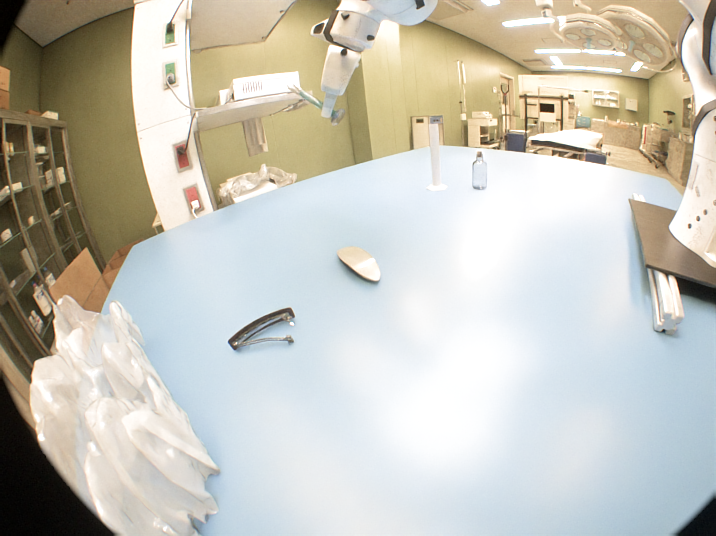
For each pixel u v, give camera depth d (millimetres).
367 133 2838
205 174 848
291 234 465
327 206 598
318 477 94
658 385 88
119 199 1271
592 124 6576
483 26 3672
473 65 4790
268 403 149
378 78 2689
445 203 542
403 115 3121
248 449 104
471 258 336
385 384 173
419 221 468
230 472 79
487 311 239
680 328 121
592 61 4748
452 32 4042
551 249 325
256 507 58
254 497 66
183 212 772
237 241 453
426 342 213
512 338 199
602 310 196
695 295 142
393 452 116
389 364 193
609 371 130
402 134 3188
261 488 75
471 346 201
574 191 539
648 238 236
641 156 4529
